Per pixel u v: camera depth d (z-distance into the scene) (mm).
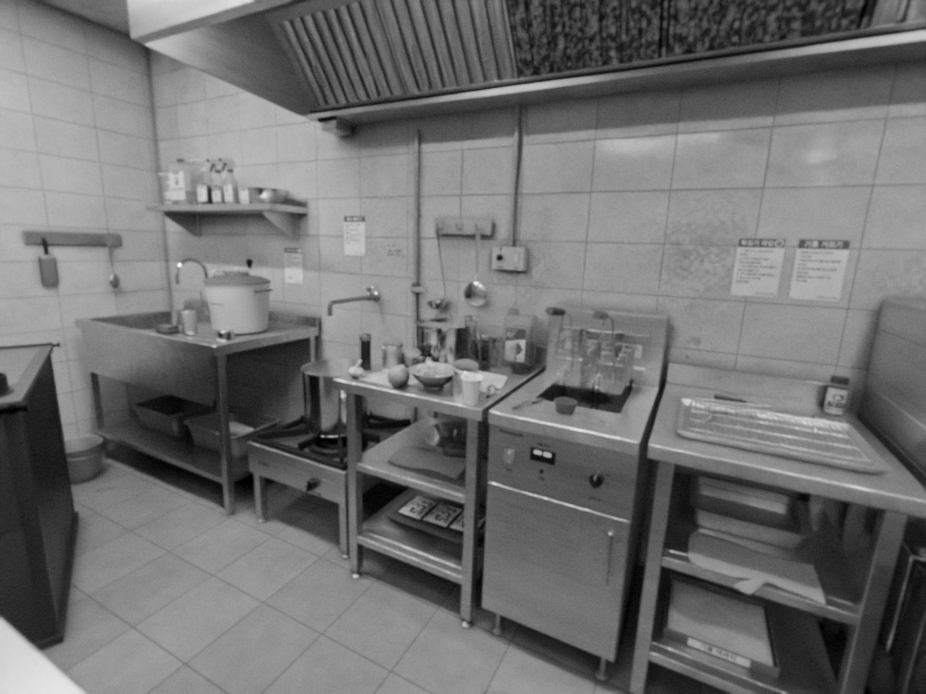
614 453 1276
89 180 2773
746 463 1118
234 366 3086
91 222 2808
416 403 1541
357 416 1749
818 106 1493
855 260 1513
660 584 1628
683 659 1328
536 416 1387
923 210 1419
